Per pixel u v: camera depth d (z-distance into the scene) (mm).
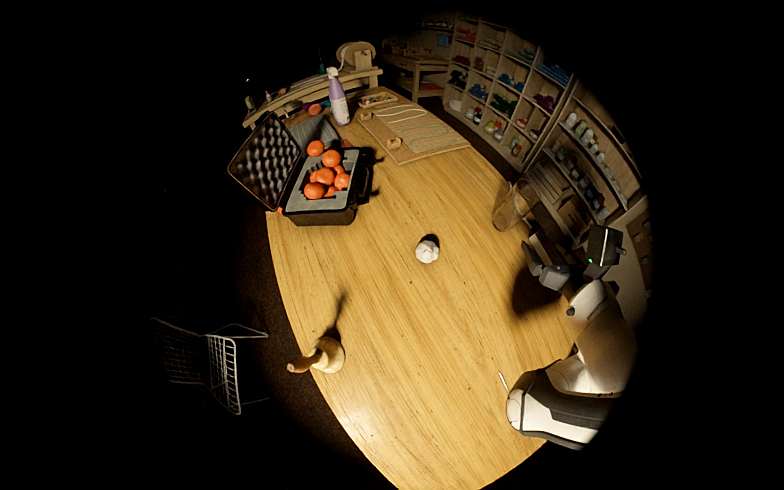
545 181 1233
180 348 858
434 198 478
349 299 394
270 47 948
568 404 80
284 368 965
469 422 299
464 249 432
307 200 396
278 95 645
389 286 404
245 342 999
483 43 661
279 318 1074
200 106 950
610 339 85
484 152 1592
